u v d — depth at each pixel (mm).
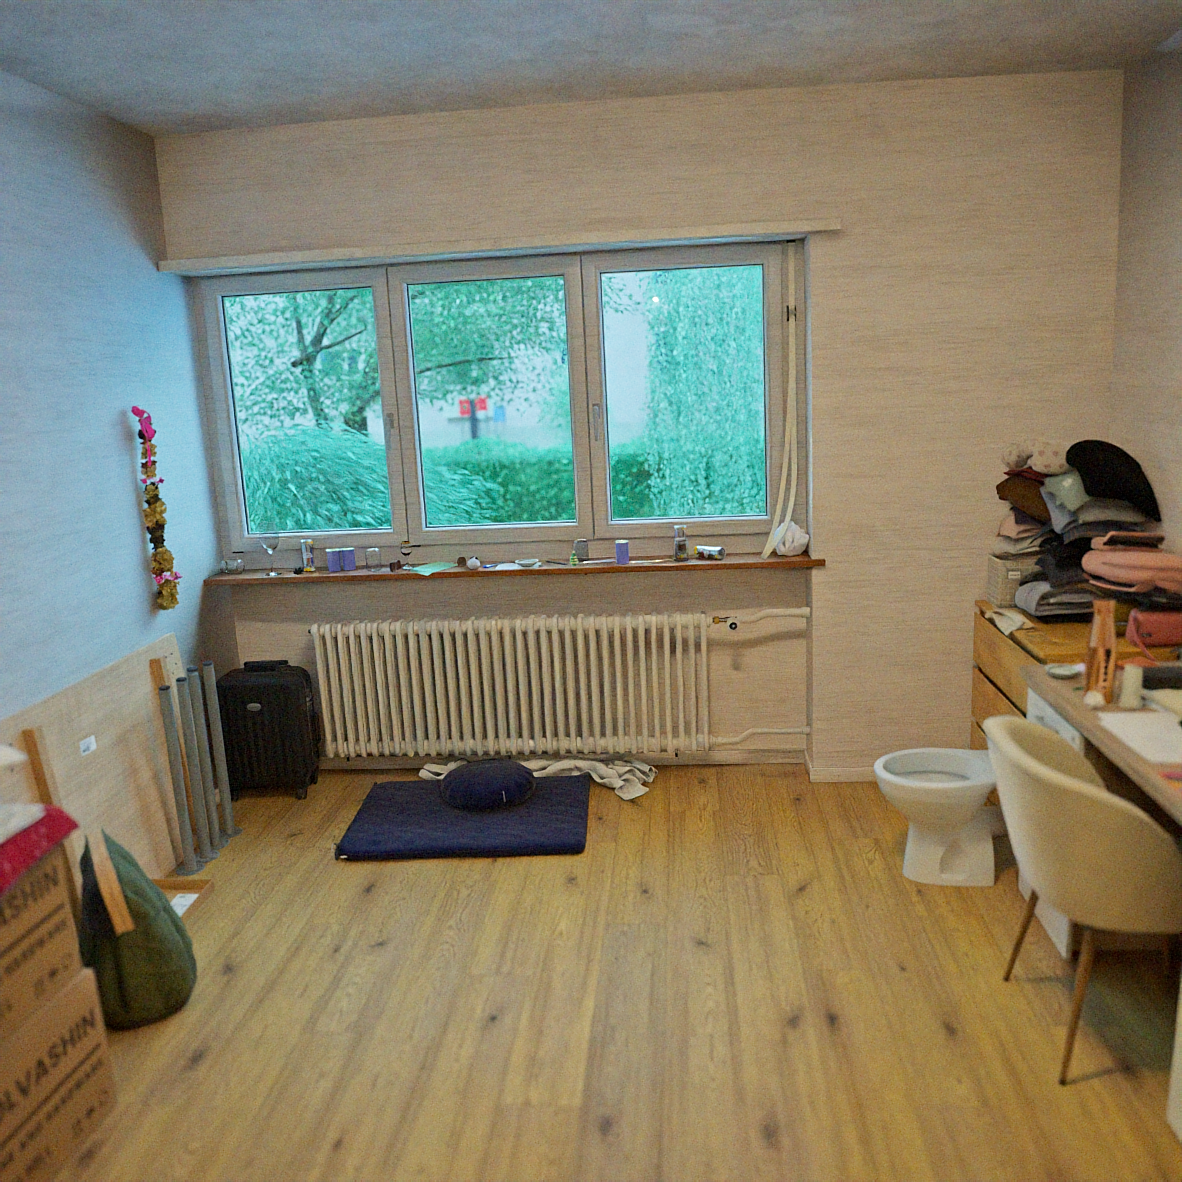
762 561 4189
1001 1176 2205
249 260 4041
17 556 3160
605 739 4497
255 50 3102
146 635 3922
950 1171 2228
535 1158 2334
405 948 3247
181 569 4215
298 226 4087
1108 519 3630
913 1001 2844
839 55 3451
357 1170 2320
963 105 3794
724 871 3650
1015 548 3905
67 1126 2376
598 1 2847
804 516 4354
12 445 3148
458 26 2995
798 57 3456
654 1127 2415
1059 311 3919
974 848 3448
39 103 3309
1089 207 3832
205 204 4098
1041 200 3841
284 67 3286
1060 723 2949
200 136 4043
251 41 3018
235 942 3324
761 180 3910
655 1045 2716
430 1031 2820
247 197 4079
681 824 4048
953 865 3481
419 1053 2728
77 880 3218
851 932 3212
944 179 3854
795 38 3251
